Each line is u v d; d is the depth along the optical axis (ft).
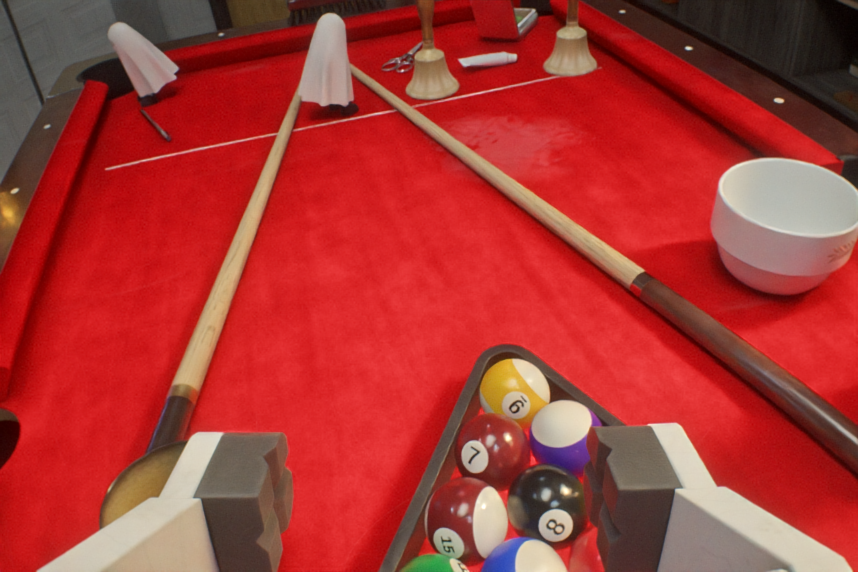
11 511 1.391
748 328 1.670
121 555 0.246
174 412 1.521
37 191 2.378
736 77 2.622
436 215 2.227
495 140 2.632
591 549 1.089
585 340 1.686
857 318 1.657
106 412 1.630
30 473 1.481
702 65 2.744
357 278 1.982
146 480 1.151
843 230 1.531
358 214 2.276
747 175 1.831
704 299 1.772
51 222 2.195
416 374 1.641
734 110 2.387
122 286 2.054
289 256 2.106
